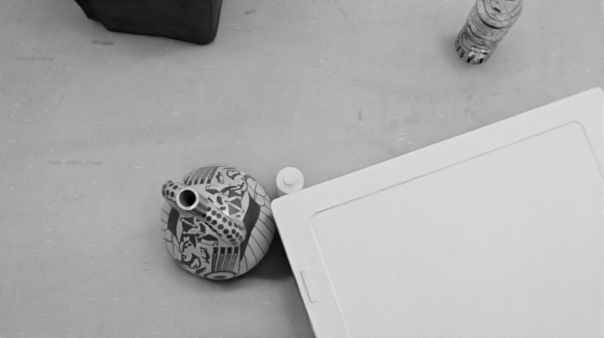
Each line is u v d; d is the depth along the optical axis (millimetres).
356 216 842
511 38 1073
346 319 815
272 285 989
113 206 1014
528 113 869
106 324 975
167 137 1037
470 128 1040
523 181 852
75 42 1072
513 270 827
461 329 812
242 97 1051
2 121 1043
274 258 997
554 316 814
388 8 1084
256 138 1037
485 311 816
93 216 1010
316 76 1058
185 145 1034
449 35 1074
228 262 878
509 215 842
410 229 839
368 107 1047
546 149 861
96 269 993
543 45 1071
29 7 1086
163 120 1043
